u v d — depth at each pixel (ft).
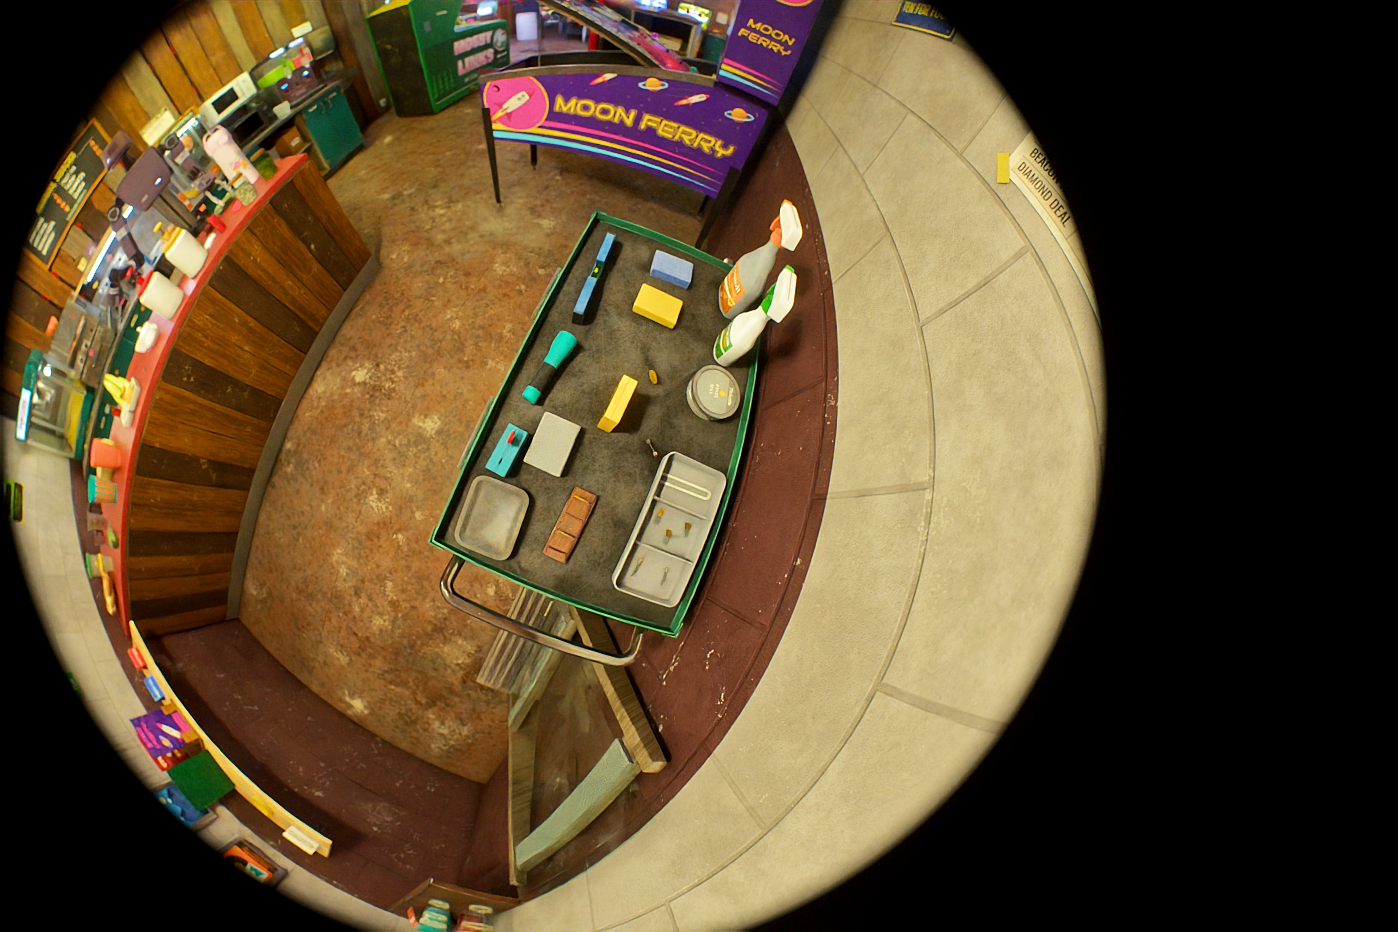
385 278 5.379
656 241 2.115
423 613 3.844
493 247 5.529
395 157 6.747
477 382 4.792
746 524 1.581
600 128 3.447
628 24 2.292
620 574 1.516
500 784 2.349
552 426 1.663
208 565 2.794
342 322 5.128
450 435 4.572
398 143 7.032
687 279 1.937
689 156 3.323
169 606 1.701
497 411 1.758
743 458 1.945
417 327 5.061
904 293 0.725
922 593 0.356
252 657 2.831
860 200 1.006
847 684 0.426
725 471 1.667
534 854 0.590
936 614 0.266
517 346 4.954
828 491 1.021
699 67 2.664
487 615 1.398
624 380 1.550
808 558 0.969
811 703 0.503
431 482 4.384
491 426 1.735
